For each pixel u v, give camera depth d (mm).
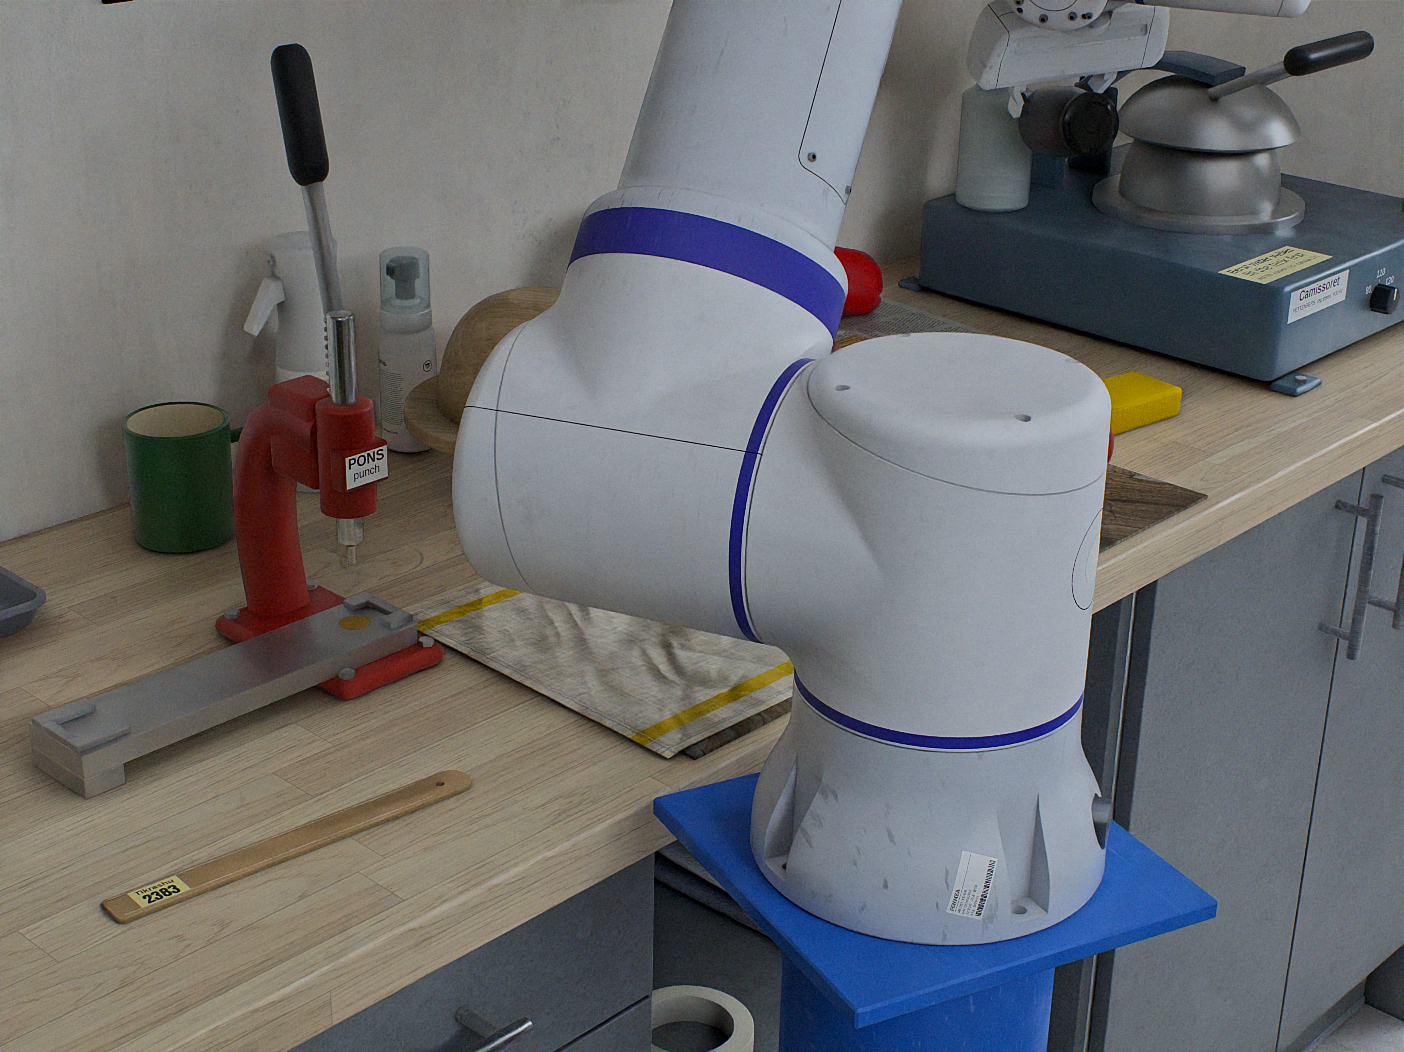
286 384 1443
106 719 1349
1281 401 2015
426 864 1260
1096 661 1869
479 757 1375
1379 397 2030
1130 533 1717
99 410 1711
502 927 1262
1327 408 2000
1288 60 2066
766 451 1118
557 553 1173
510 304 1692
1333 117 2456
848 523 1097
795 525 1108
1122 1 1869
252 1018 1133
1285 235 2168
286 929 1197
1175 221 2168
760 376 1150
